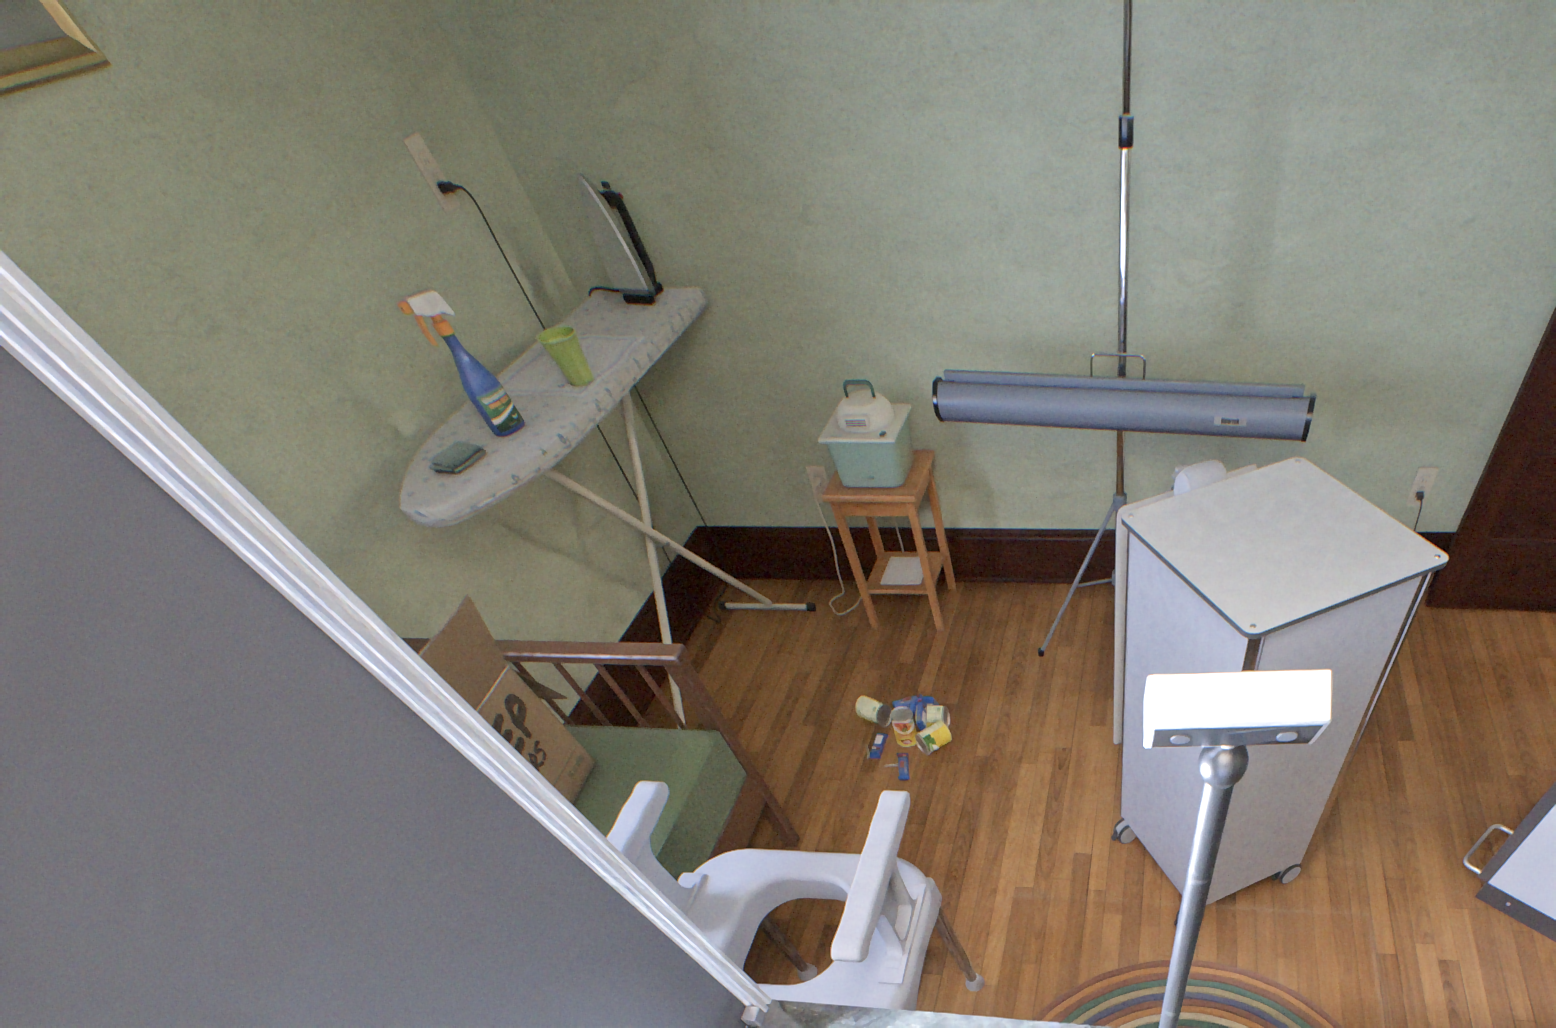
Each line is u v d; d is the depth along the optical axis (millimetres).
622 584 2230
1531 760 2066
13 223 1020
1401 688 2247
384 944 395
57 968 276
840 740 2234
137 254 1144
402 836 400
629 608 2267
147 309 1159
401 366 1547
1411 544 1121
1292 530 1156
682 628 2505
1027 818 2034
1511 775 2039
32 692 264
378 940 392
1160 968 1756
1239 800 1410
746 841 1753
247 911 333
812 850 2007
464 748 425
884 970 1169
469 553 1729
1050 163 1680
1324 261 1788
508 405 1467
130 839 293
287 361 1347
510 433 1487
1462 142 1592
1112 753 2153
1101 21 1490
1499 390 1991
